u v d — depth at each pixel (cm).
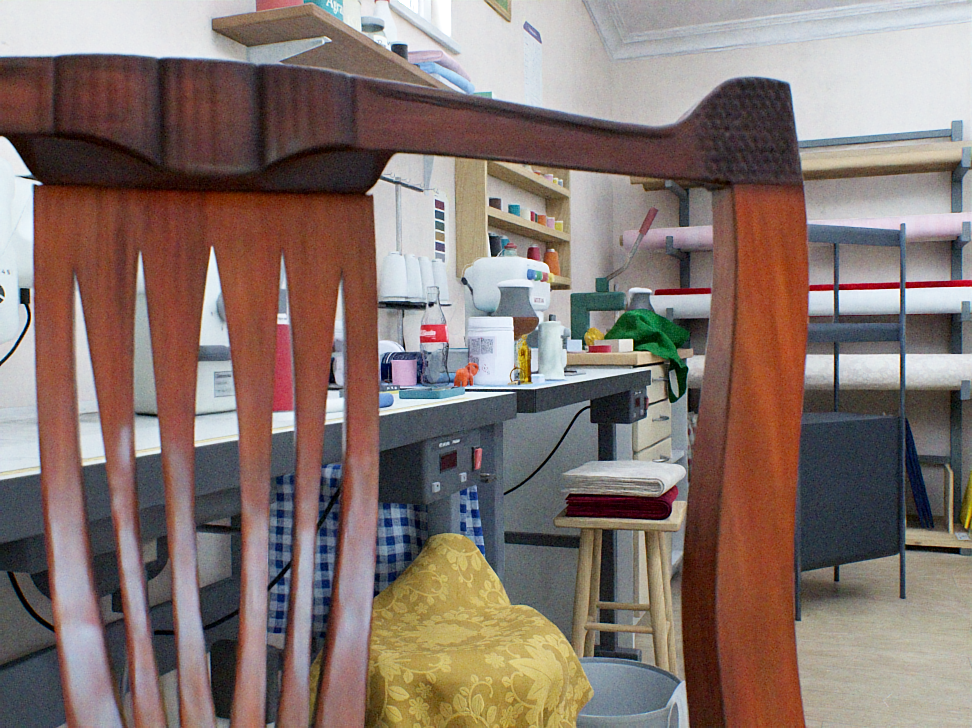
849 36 418.5
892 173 399.7
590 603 238.5
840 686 232.6
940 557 365.3
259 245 39.5
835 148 422.0
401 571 162.5
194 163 37.6
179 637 35.6
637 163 42.7
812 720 212.3
